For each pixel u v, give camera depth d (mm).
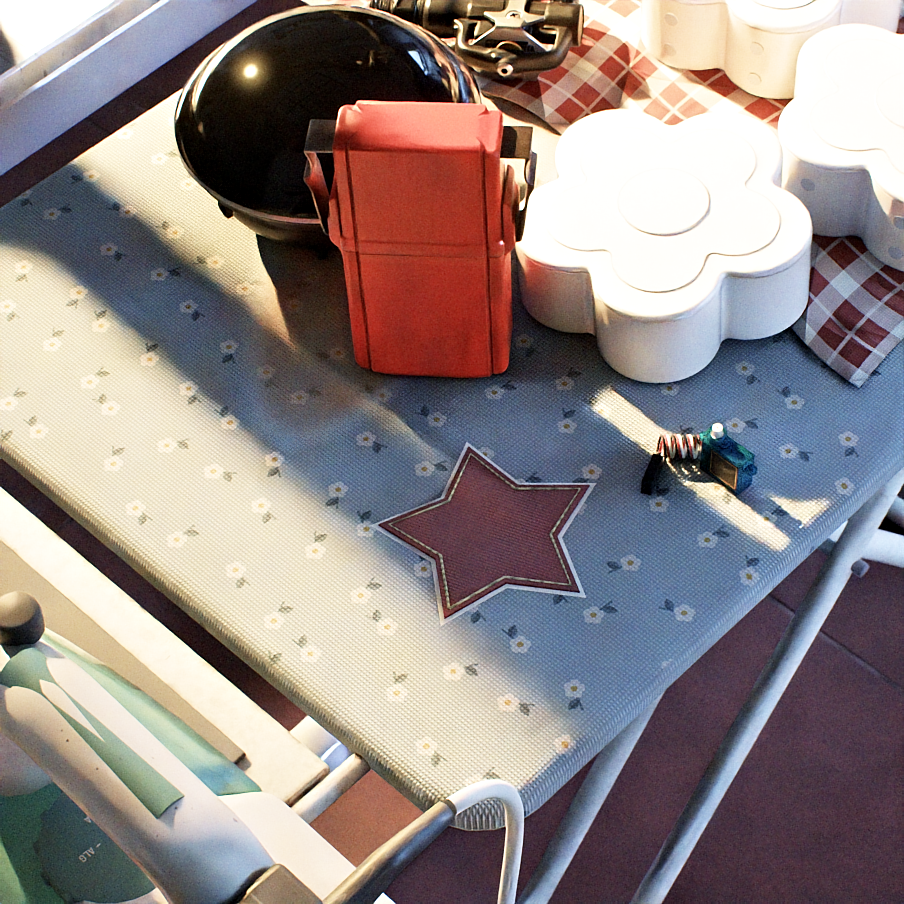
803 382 855
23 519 839
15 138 990
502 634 783
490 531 812
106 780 595
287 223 863
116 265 913
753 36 937
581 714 760
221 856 585
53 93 993
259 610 794
